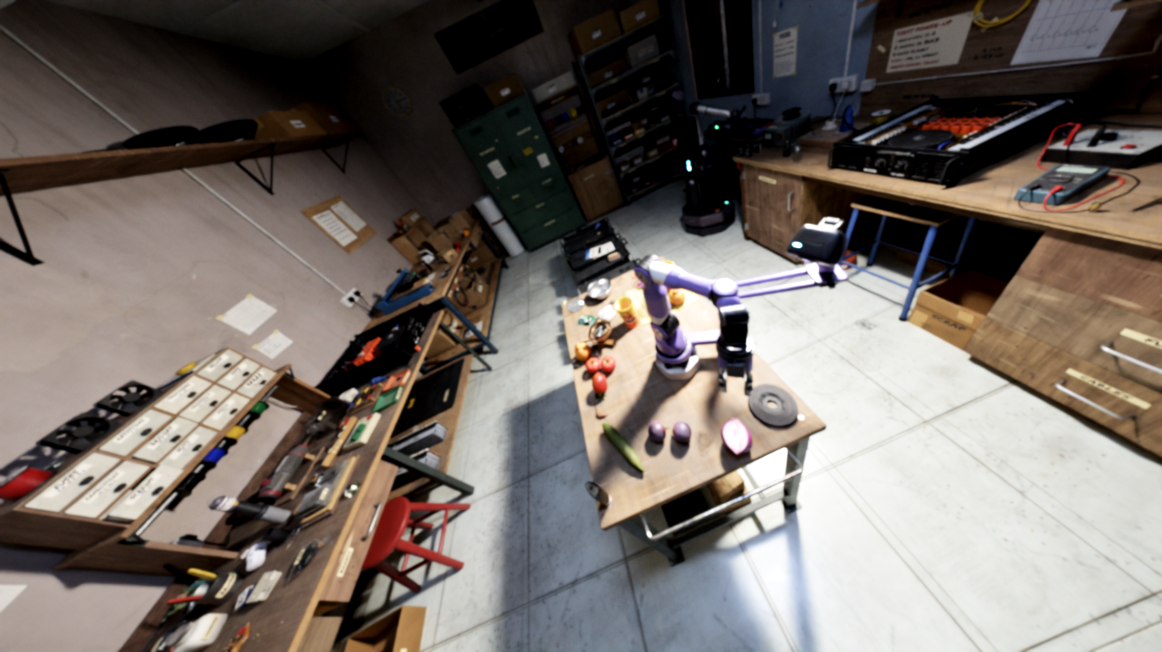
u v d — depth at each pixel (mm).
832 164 1446
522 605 1193
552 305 2903
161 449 964
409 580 1339
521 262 4110
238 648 798
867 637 840
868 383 1332
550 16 3237
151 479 913
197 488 1156
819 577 957
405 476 1531
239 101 2098
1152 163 823
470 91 3075
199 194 1611
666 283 599
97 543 853
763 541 1070
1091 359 893
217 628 855
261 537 1078
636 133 3726
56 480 866
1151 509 825
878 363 1380
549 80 3557
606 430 792
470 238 3155
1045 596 786
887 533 973
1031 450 993
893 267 1751
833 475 1136
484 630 1177
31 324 987
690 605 1017
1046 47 1088
